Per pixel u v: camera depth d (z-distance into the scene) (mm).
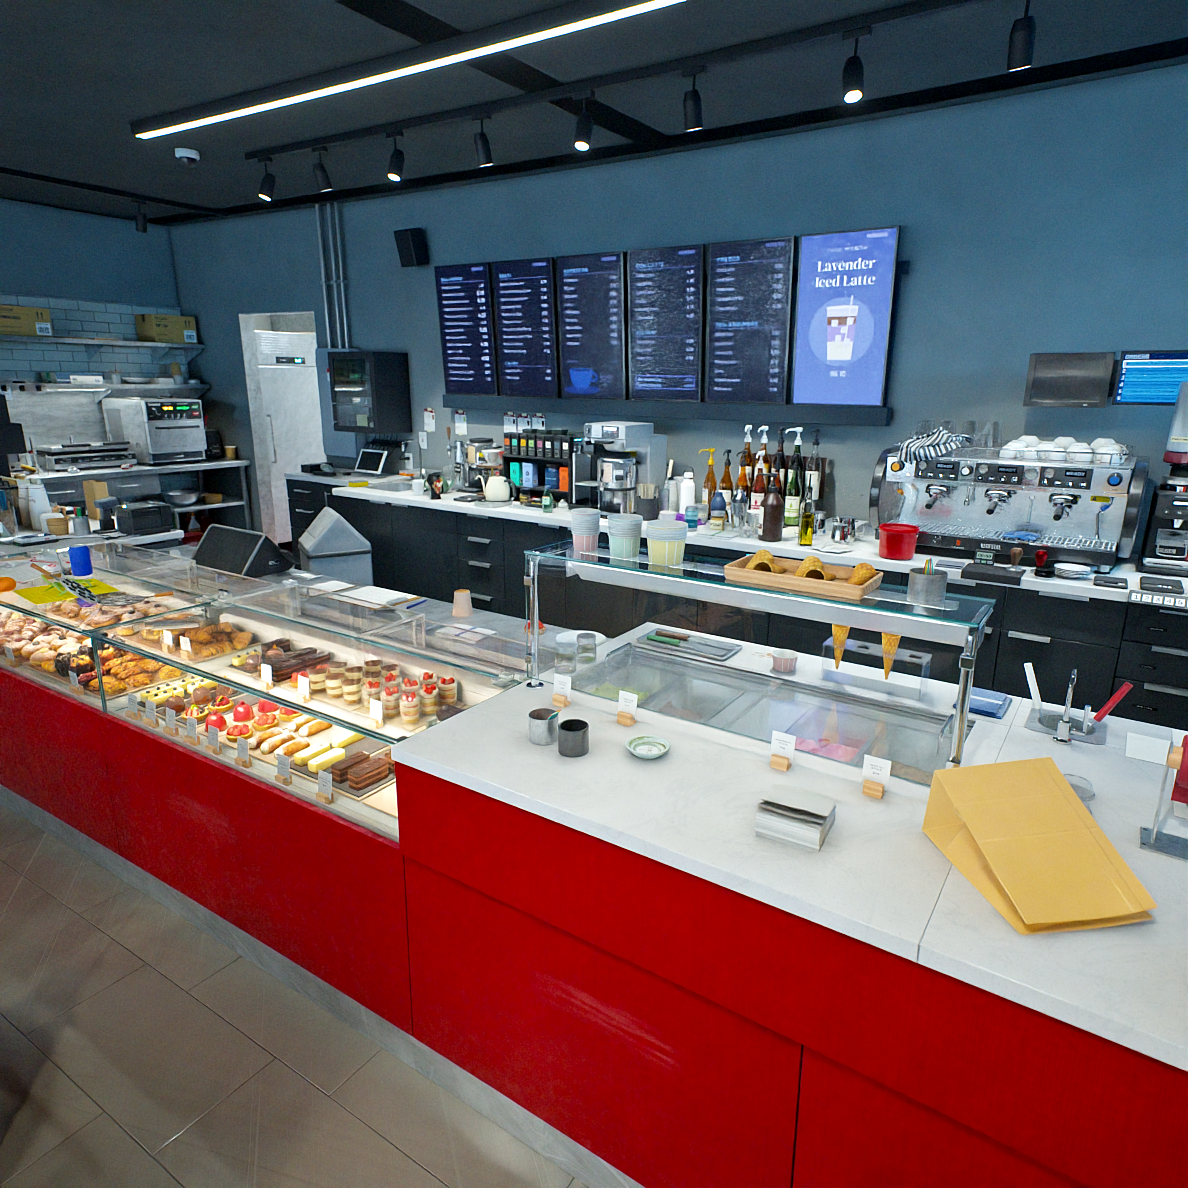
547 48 2959
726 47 2938
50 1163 1809
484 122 3828
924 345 3840
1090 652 3068
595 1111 1678
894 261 3715
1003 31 2827
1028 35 2446
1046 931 1210
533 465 4709
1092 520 3319
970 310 3705
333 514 4821
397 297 5639
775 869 1346
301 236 6037
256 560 3502
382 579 5240
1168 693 2962
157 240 6840
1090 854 1279
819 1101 1360
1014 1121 1167
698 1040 1480
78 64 3258
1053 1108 1132
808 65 3106
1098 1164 1115
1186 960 1163
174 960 2395
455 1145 1835
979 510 3541
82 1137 1865
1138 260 3344
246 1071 2025
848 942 1251
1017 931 1209
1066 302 3503
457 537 4786
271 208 5984
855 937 1233
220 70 3259
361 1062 2047
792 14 2677
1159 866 1379
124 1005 2233
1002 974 1124
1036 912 1204
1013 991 1117
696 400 4451
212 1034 2135
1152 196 3280
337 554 4834
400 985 1978
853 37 2712
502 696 2045
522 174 4805
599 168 4576
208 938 2483
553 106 3587
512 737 1816
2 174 5200
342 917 2058
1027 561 3394
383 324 5769
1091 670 3079
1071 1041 1098
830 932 1265
